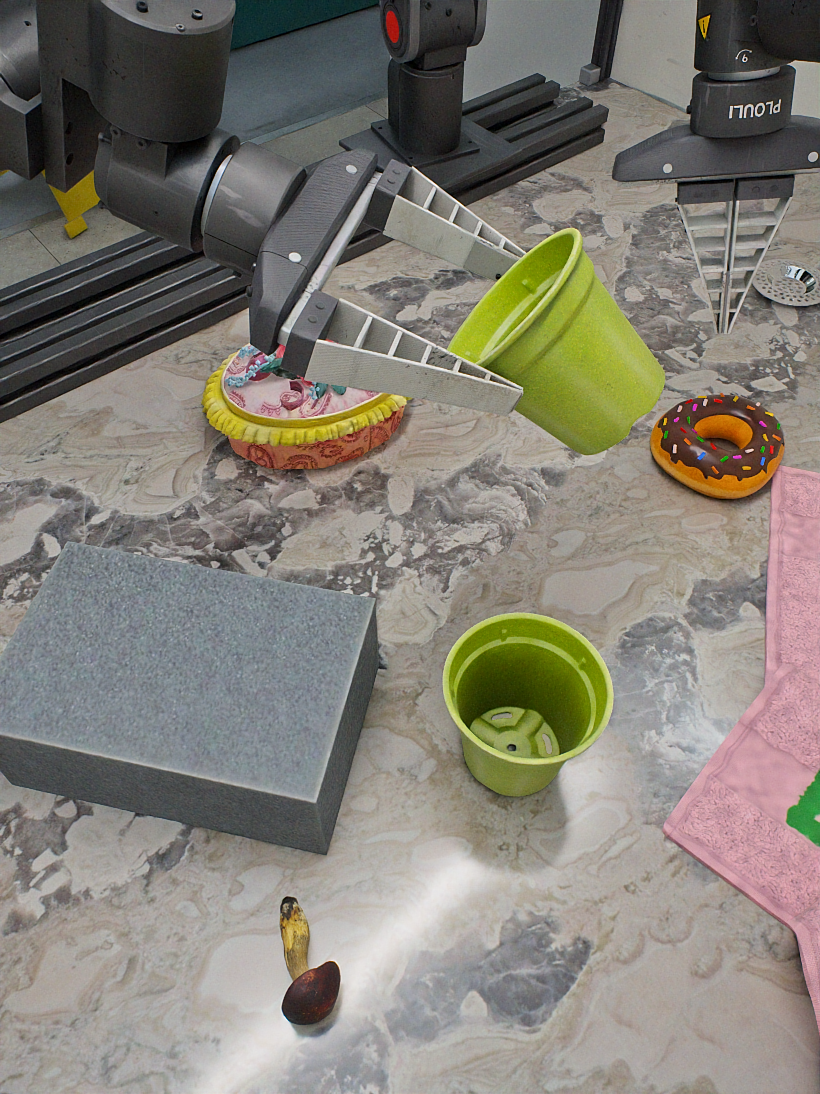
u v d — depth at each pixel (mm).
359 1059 450
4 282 2371
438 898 499
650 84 1093
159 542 658
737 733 555
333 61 3196
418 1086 443
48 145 419
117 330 752
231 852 515
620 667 592
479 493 689
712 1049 453
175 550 654
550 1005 465
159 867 510
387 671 590
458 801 534
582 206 942
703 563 646
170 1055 451
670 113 1069
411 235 479
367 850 516
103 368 767
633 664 594
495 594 629
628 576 639
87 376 761
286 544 657
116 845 518
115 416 742
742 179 570
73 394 759
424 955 481
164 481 696
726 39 510
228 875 507
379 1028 459
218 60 374
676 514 675
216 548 655
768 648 596
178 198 411
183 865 511
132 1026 459
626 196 954
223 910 495
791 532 659
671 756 552
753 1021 461
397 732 563
